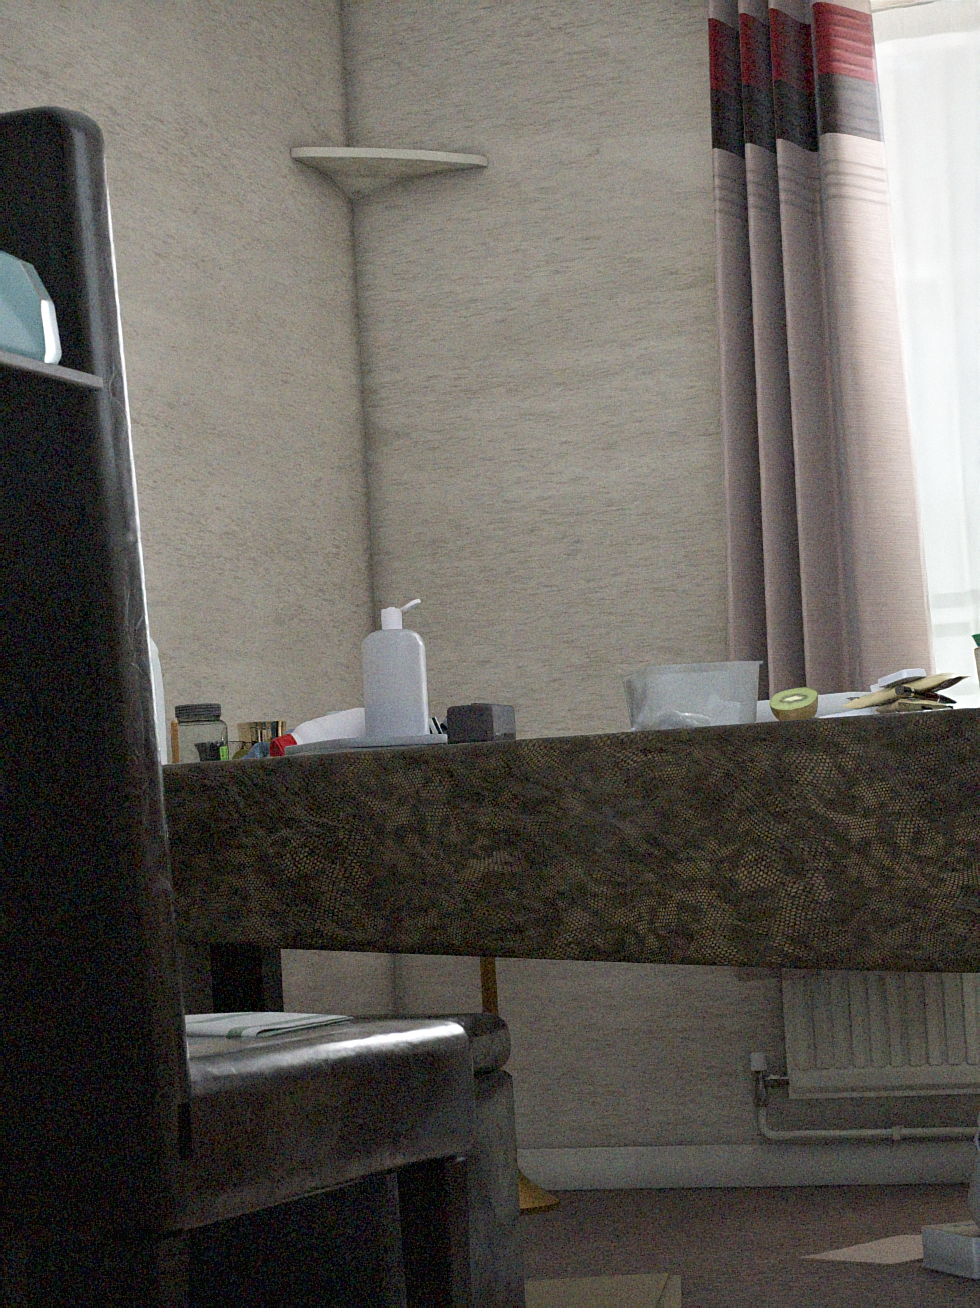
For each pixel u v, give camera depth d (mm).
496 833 3798
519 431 5696
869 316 5308
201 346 5172
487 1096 3260
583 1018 5601
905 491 5316
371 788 3850
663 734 3746
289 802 3881
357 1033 2189
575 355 5664
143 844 1892
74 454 1877
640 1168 5534
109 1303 1900
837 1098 5428
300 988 5341
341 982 5505
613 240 5648
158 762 1918
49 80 4744
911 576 5300
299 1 5675
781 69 5347
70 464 1877
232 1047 2035
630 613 5604
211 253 5238
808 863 3683
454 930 3807
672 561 5580
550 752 3786
